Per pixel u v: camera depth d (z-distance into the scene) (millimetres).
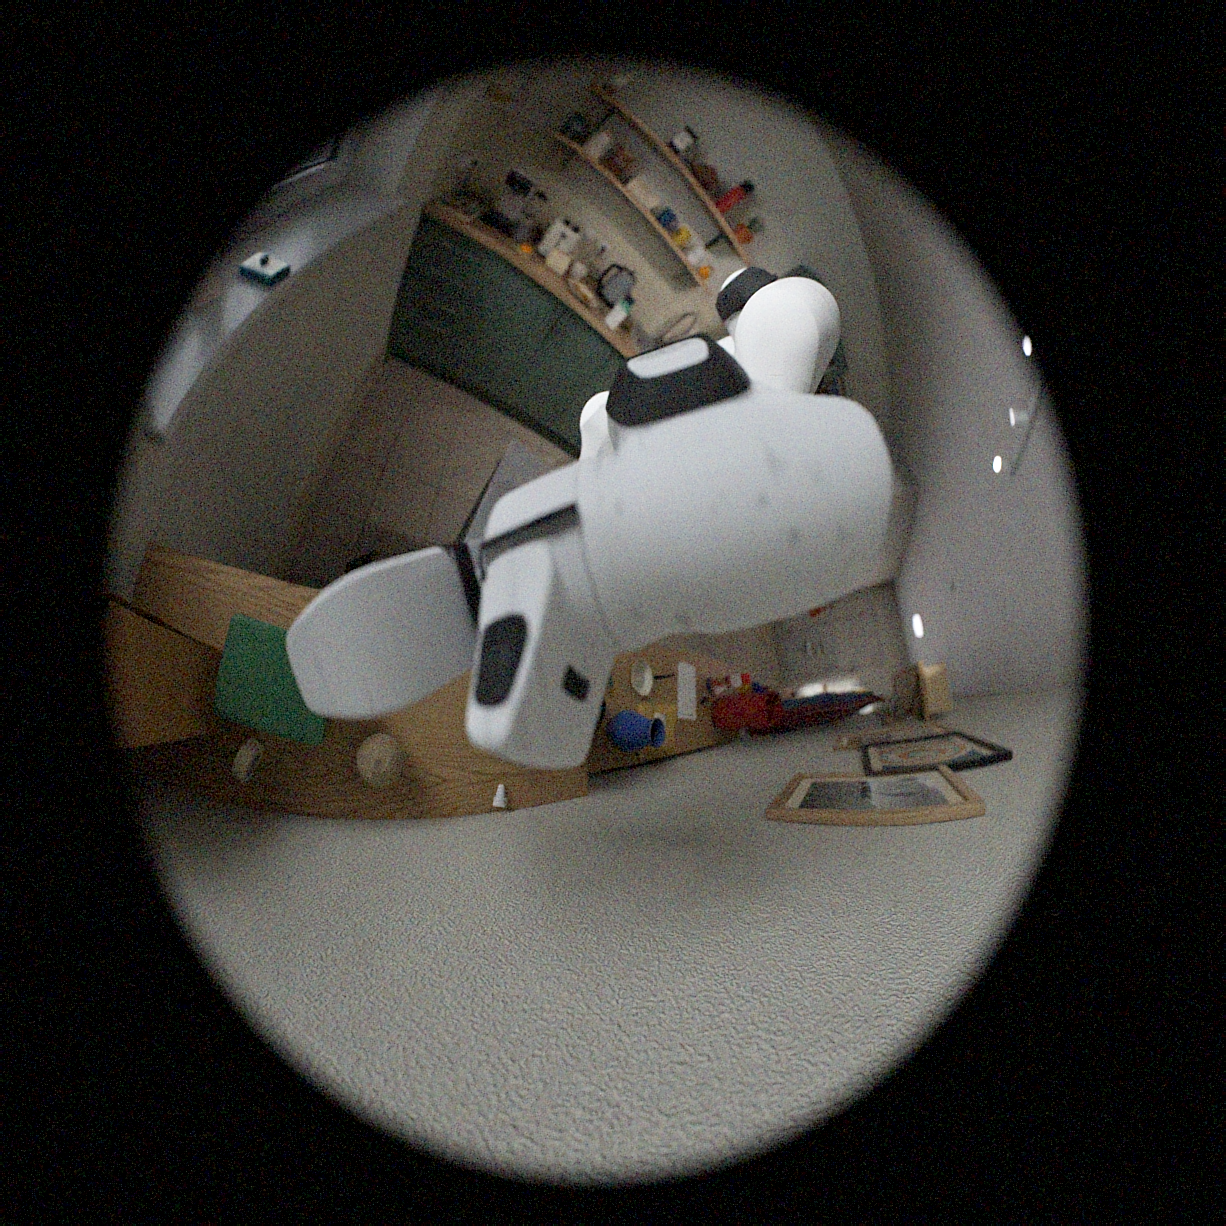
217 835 114
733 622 103
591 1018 99
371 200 305
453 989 105
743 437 81
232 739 201
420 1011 81
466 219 651
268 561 648
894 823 227
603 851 329
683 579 95
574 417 1735
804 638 5077
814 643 4898
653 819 437
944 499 1227
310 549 904
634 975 132
